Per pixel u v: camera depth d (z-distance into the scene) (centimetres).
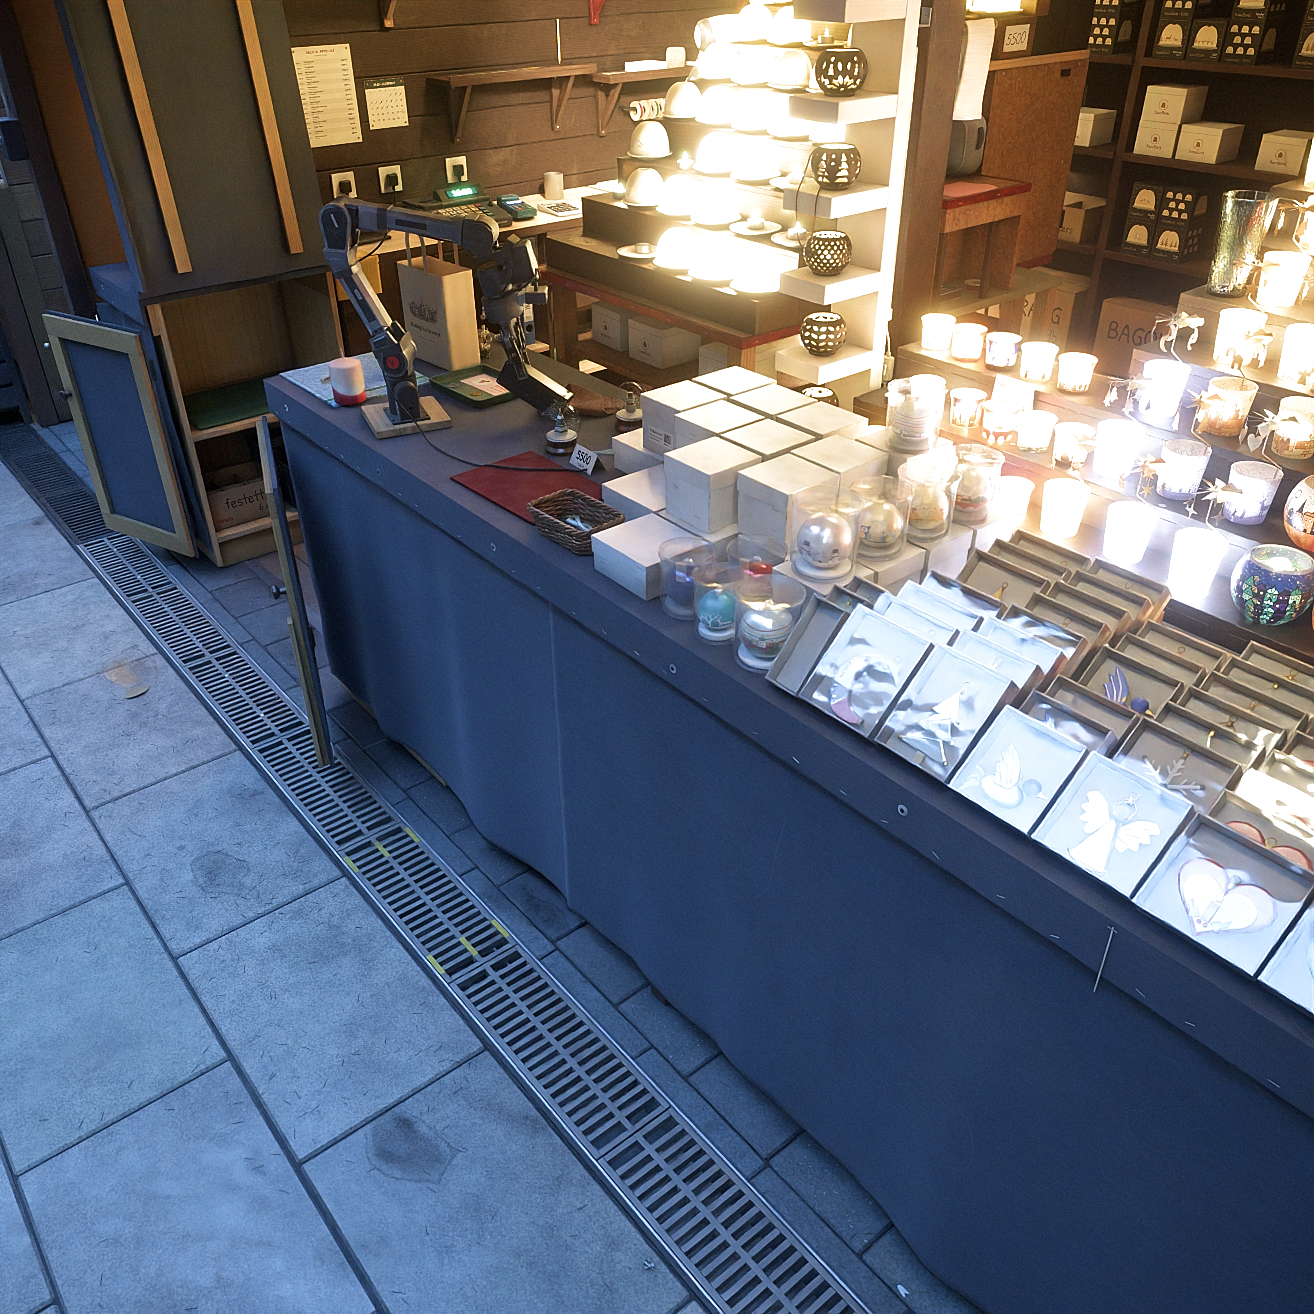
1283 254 193.2
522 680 216.9
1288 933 112.6
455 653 234.4
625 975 229.0
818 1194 189.4
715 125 279.5
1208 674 140.6
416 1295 176.2
